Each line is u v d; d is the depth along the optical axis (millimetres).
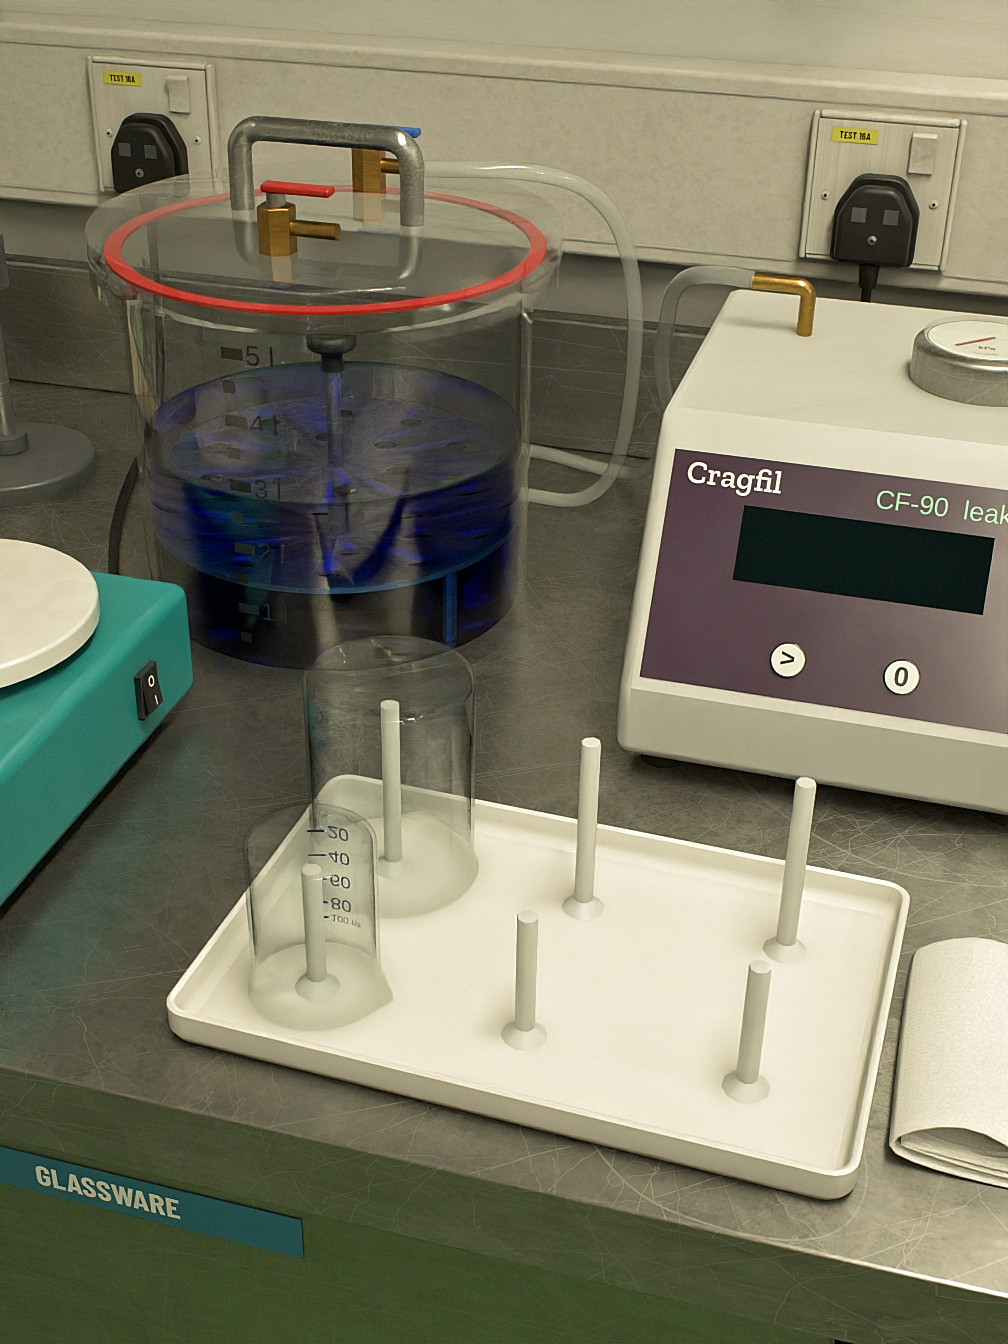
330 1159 599
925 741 741
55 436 1107
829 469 752
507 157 1033
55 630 730
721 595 762
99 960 677
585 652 899
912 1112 590
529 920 609
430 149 1044
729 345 846
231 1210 667
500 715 843
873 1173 586
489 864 731
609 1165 588
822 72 980
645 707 773
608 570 982
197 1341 717
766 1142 594
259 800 776
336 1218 614
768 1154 572
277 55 1042
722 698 761
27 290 1191
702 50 1015
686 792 787
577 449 1134
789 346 846
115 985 664
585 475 1099
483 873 726
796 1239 561
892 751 748
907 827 765
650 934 692
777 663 753
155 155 1062
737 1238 562
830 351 841
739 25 1002
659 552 769
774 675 755
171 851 741
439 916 700
